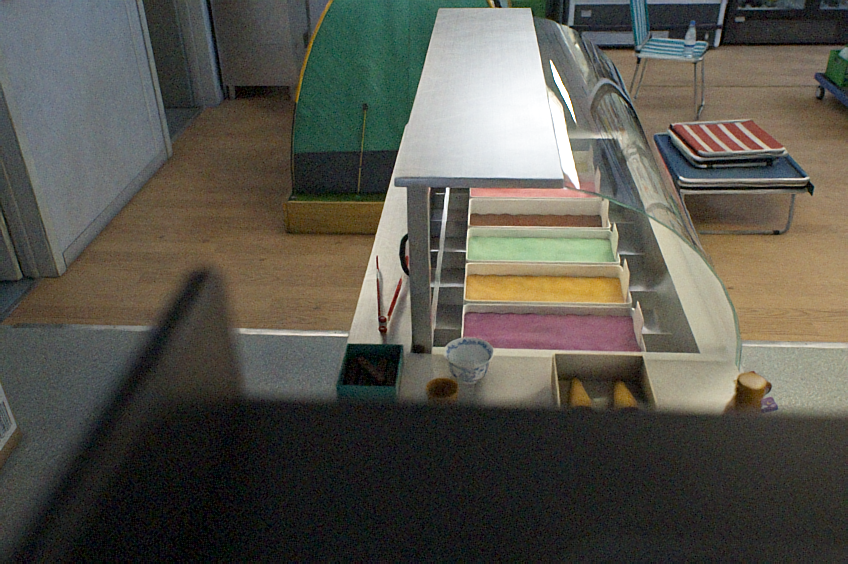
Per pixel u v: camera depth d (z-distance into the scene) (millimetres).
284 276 3477
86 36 3730
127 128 4175
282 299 3312
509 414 301
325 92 3679
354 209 3739
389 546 248
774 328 3051
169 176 4474
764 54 6369
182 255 3664
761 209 3945
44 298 3361
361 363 1340
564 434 290
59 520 182
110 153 3990
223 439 287
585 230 1952
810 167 4384
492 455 282
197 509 263
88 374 2894
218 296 278
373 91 3697
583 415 299
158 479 229
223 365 285
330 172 3783
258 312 3230
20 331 3148
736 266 3465
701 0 6330
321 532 253
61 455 2528
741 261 3502
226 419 290
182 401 247
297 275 3482
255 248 3707
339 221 3779
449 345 1341
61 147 3528
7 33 3115
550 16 7181
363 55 3677
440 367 1377
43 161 3386
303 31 5727
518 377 1348
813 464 275
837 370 2817
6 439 2513
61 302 3330
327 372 2873
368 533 253
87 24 3737
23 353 3017
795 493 263
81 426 2647
